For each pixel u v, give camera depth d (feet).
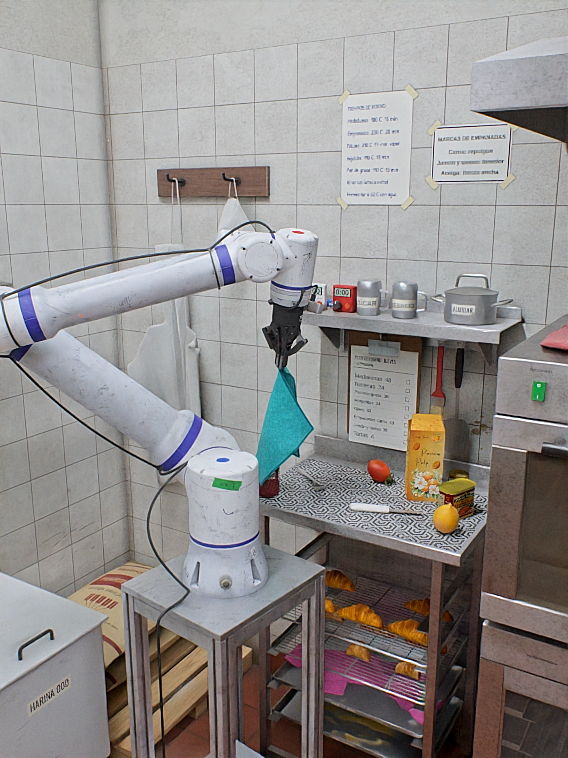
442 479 6.805
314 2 6.580
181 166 7.743
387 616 7.237
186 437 5.544
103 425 8.759
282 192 7.163
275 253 4.910
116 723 7.388
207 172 7.512
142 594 5.198
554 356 4.219
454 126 6.150
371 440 7.041
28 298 4.703
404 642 6.784
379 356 6.809
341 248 6.952
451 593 6.311
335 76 6.622
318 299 6.622
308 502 6.273
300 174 7.017
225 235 4.997
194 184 7.630
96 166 8.147
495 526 4.423
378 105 6.460
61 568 8.465
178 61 7.485
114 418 5.450
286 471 7.006
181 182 7.672
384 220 6.663
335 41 6.553
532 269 6.064
